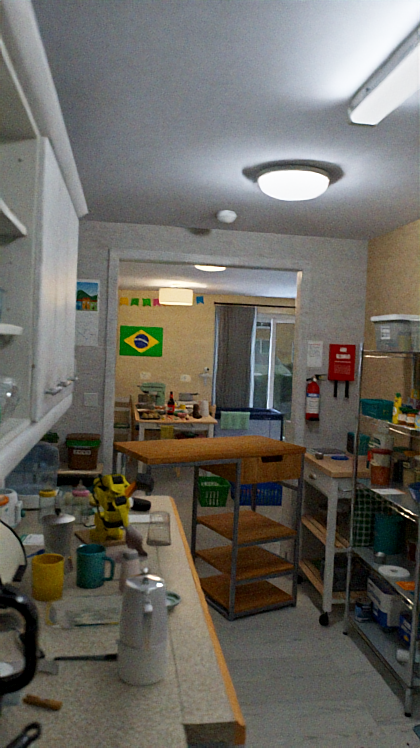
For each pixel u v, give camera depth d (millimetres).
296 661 2912
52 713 1008
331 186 2696
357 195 2829
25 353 1424
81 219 3637
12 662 1125
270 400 8606
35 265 1451
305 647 3057
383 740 2312
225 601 3443
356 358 3973
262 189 2568
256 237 3833
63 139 1531
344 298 3941
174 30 1403
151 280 6898
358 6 1268
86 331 3692
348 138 2078
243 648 3025
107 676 1134
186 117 1950
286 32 1392
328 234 3800
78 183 1973
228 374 8342
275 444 3591
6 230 1346
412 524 3215
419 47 1305
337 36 1399
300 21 1341
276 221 3484
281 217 3374
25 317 1420
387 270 3642
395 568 2867
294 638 3152
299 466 3504
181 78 1662
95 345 3704
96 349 3714
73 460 3486
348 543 3346
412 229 3330
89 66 1606
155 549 1875
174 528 2104
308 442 3950
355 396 3984
